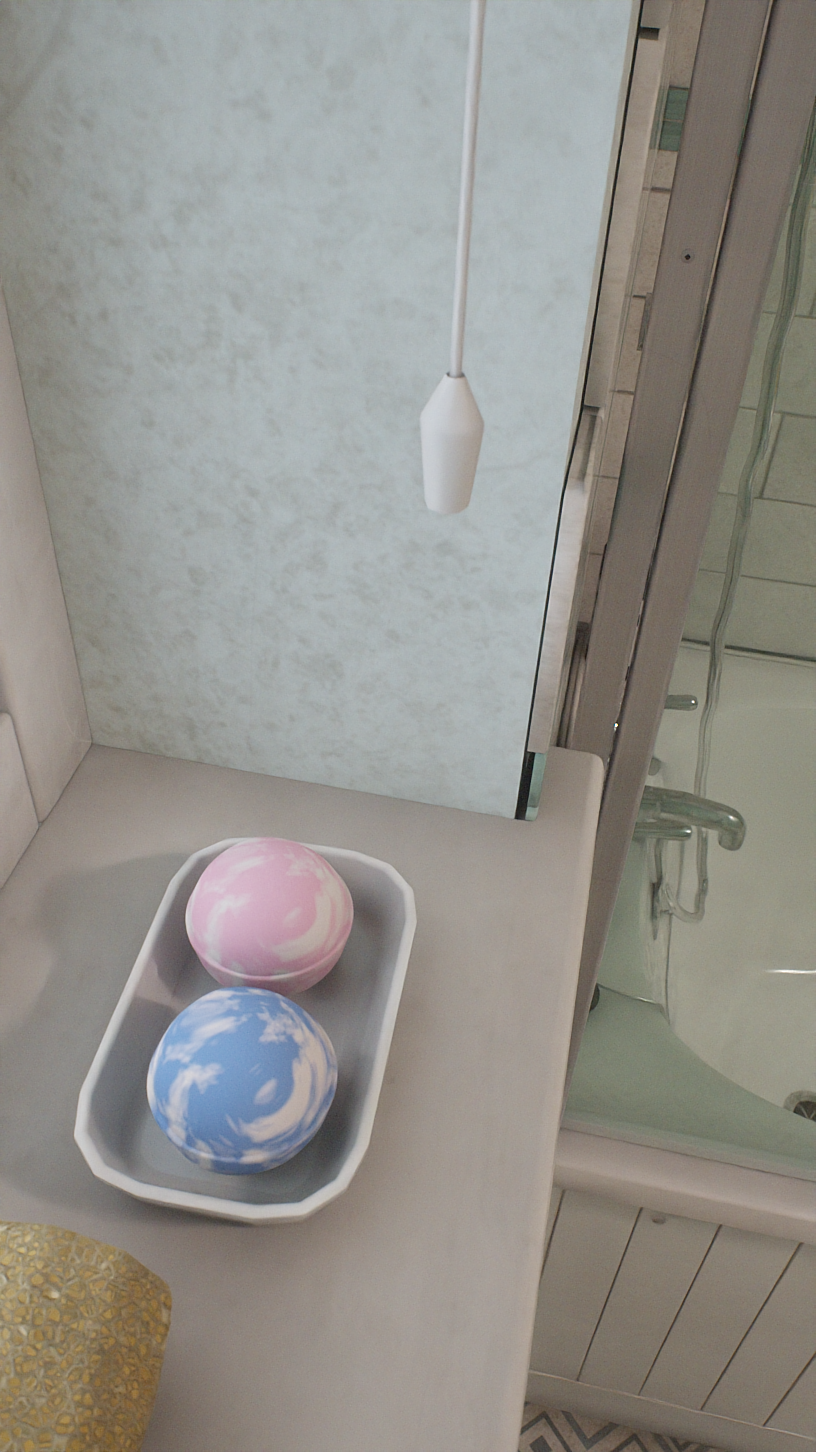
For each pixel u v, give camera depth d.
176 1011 0.350
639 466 0.539
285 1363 0.283
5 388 0.332
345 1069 0.338
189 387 0.333
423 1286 0.298
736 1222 0.929
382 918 0.373
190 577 0.379
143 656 0.406
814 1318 1.033
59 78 0.284
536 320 0.299
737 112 0.437
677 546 0.566
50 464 0.361
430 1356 0.285
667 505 0.555
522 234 0.286
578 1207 0.991
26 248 0.315
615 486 1.324
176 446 0.347
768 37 0.423
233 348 0.322
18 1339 0.228
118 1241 0.303
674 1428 1.264
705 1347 1.119
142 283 0.315
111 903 0.385
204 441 0.344
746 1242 0.971
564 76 0.261
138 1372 0.242
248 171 0.289
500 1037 0.353
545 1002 0.363
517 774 0.406
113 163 0.295
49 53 0.281
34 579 0.370
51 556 0.379
